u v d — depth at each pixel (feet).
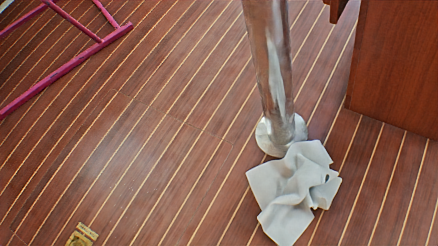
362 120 3.192
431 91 2.575
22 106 3.345
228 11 4.059
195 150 3.053
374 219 2.673
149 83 3.486
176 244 2.596
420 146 3.024
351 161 2.965
